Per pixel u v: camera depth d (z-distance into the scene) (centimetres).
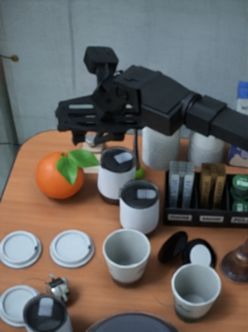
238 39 103.3
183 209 92.4
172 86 63.6
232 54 106.4
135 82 65.5
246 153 103.7
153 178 105.3
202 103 61.4
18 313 81.9
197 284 82.9
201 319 81.6
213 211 92.1
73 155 96.6
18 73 116.8
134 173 96.2
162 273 88.9
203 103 61.4
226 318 82.0
